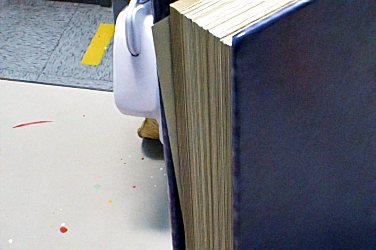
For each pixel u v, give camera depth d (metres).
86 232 0.641
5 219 0.654
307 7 0.319
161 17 0.342
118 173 0.686
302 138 0.365
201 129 0.362
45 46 2.369
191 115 0.364
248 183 0.355
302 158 0.373
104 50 2.341
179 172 0.402
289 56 0.328
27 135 0.724
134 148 0.707
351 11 0.340
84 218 0.651
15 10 2.510
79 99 0.756
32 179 0.685
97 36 2.391
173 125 0.381
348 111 0.378
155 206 0.657
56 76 2.267
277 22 0.312
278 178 0.369
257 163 0.352
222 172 0.365
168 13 0.343
